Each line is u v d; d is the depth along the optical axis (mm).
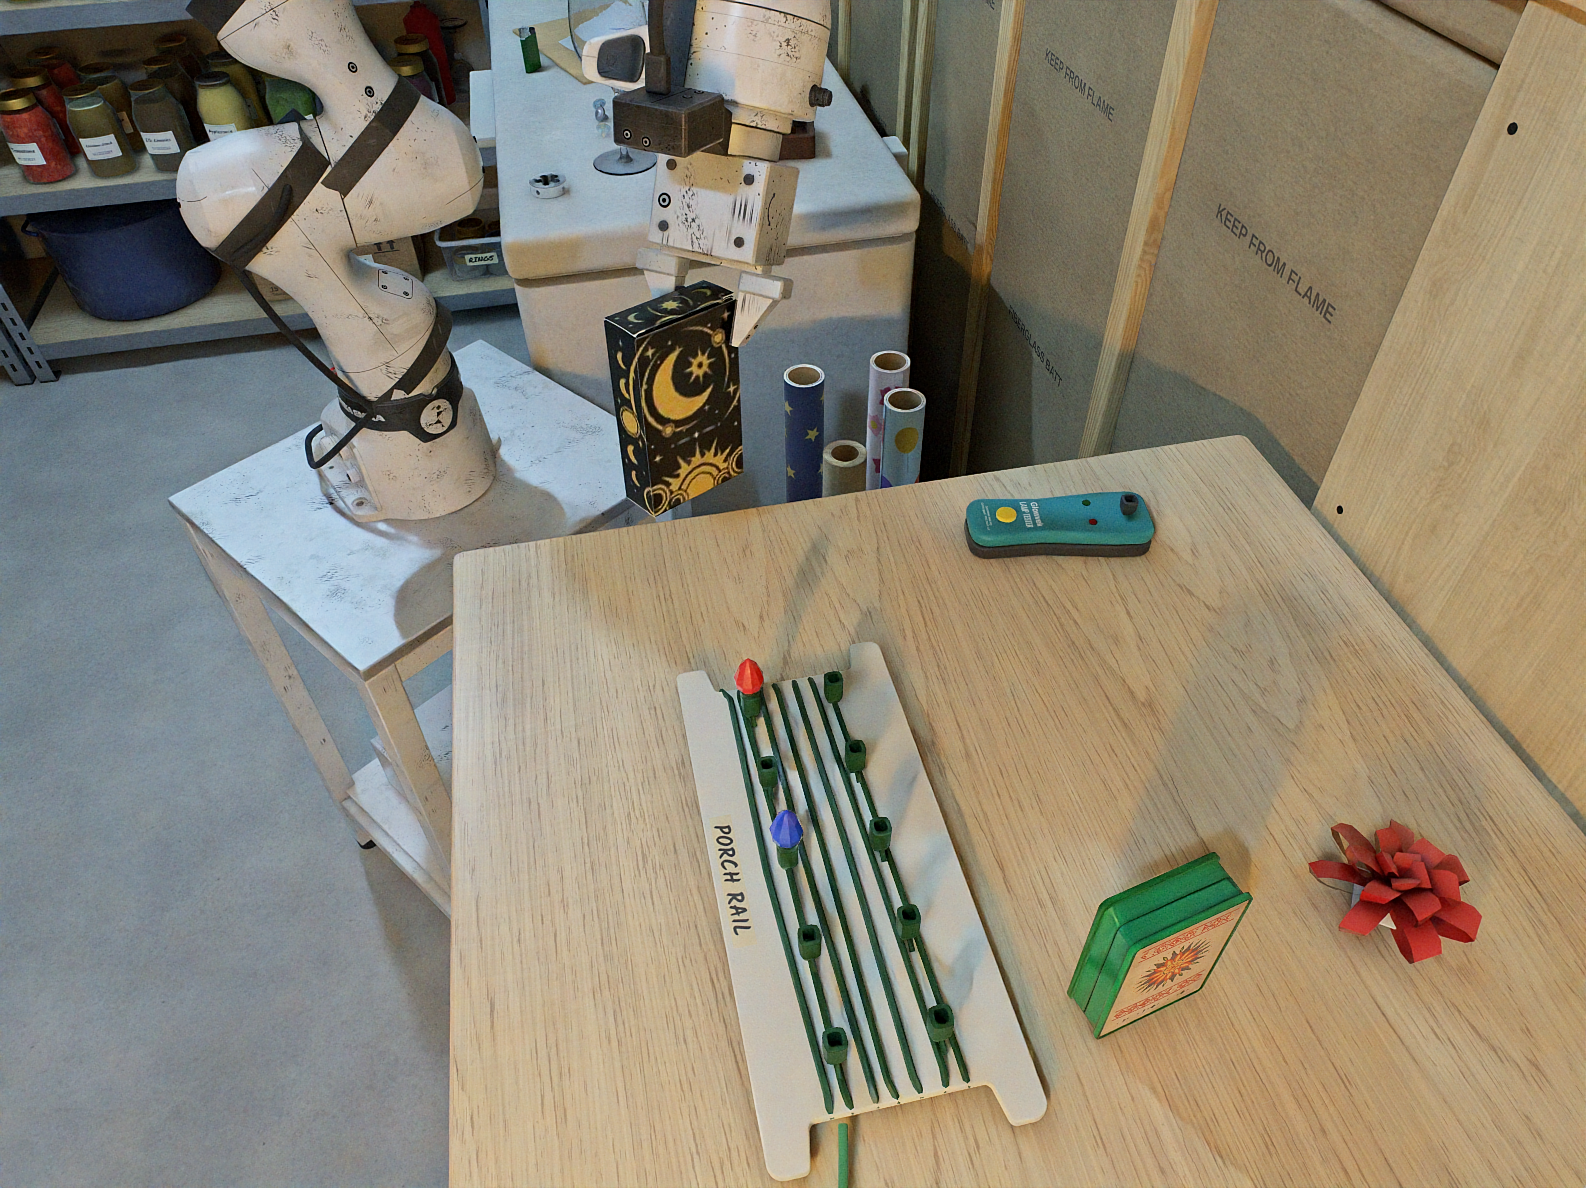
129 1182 1335
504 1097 545
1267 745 691
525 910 618
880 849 620
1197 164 992
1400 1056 552
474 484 1167
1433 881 585
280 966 1531
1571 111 590
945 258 1722
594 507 1161
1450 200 681
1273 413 939
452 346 2662
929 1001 566
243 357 2643
